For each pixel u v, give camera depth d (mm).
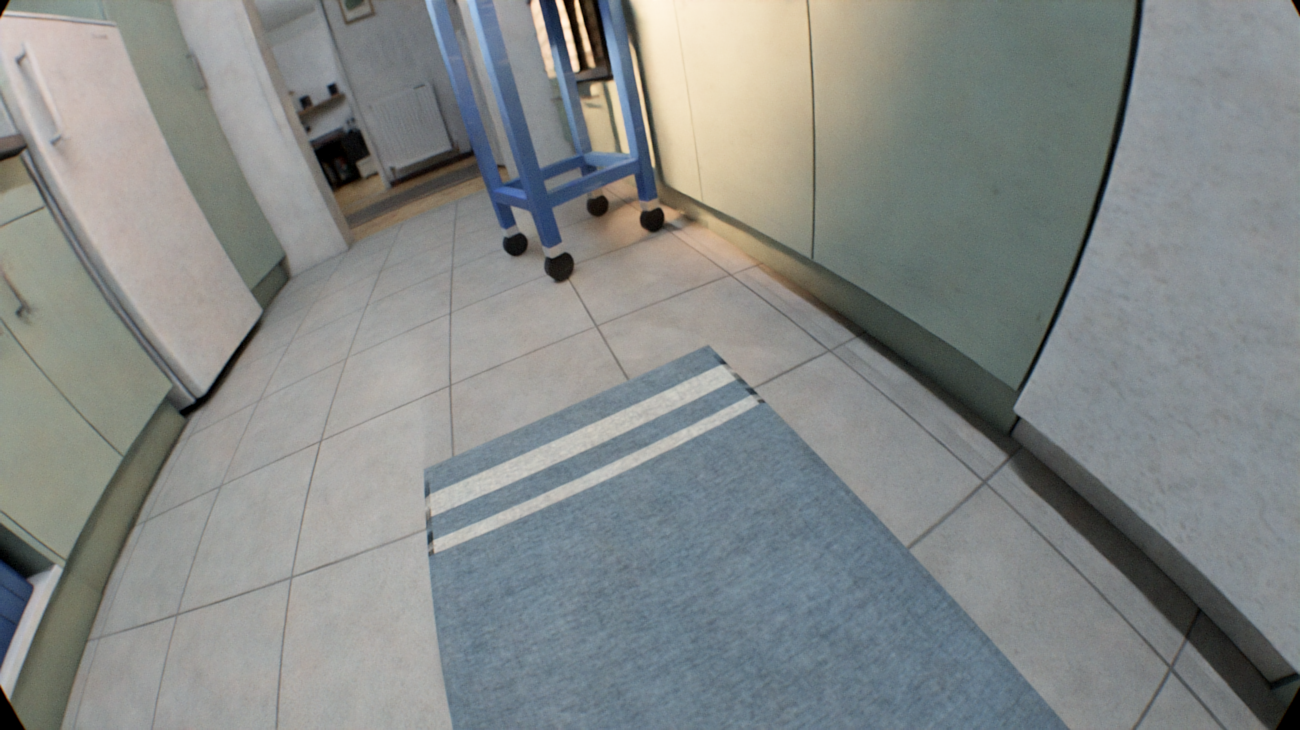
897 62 326
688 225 1090
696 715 289
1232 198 112
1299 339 87
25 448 302
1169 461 190
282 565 456
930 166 352
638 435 558
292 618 390
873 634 310
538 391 672
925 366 539
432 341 866
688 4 583
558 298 902
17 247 325
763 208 672
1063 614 261
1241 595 121
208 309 952
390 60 2501
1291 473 94
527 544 453
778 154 573
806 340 652
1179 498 182
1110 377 234
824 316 691
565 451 557
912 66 314
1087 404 260
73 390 447
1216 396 149
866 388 550
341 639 370
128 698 252
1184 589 210
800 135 511
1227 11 70
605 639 356
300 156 1420
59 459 375
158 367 751
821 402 548
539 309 880
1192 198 138
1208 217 131
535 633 368
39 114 328
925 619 305
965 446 440
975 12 230
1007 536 342
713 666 321
